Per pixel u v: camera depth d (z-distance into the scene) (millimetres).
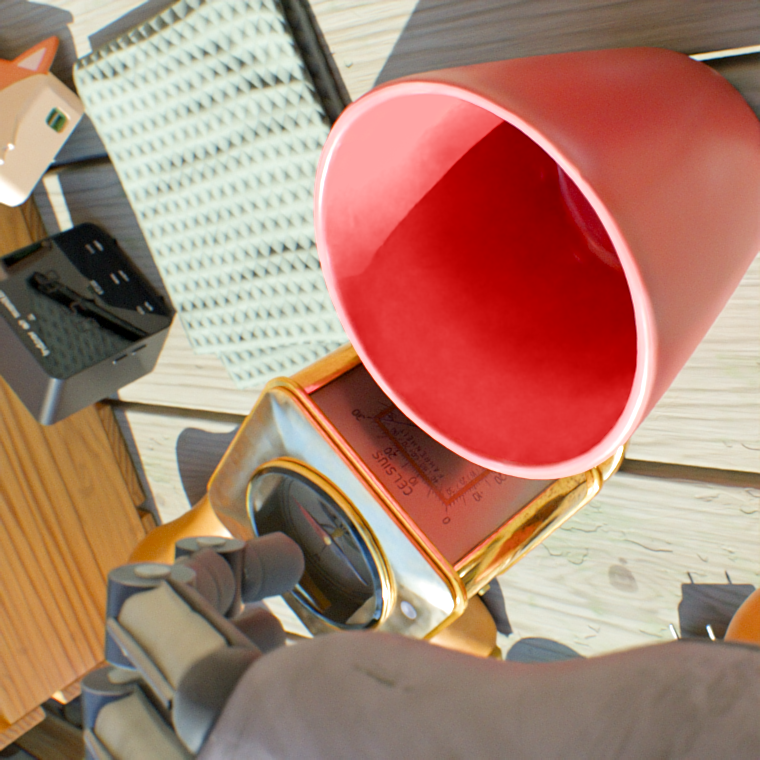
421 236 341
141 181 520
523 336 349
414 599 337
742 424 381
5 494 614
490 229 358
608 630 468
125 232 572
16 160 521
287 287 485
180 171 499
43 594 635
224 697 133
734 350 370
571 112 266
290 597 384
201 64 458
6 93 529
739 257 308
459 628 492
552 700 116
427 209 340
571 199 375
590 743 111
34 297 541
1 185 520
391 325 333
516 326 351
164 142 497
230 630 147
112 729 163
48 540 635
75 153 572
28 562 627
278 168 456
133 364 570
